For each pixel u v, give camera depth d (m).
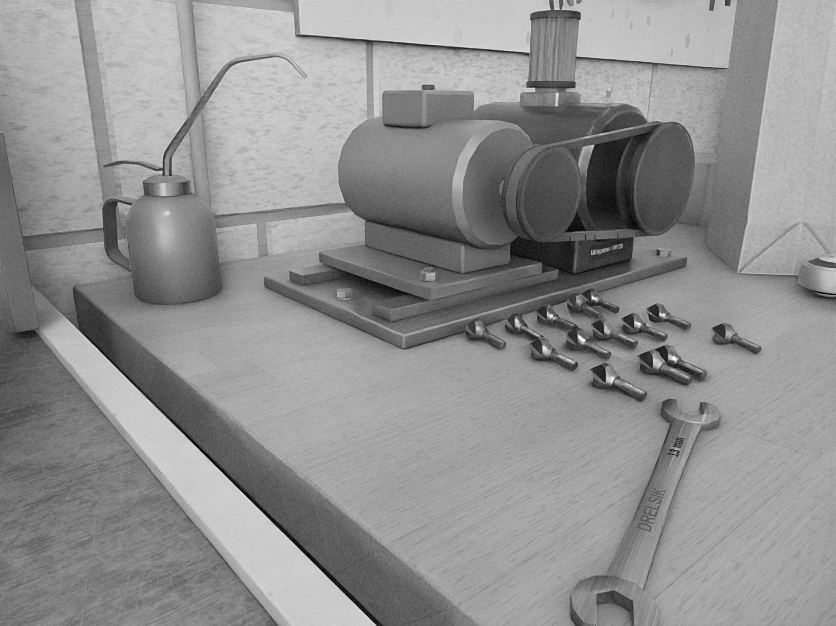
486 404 0.385
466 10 0.856
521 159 0.475
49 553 0.235
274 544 0.232
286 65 0.725
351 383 0.412
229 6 0.675
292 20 0.717
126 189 0.648
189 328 0.508
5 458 0.296
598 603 0.232
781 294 0.614
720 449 0.337
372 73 0.808
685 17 1.190
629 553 0.252
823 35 0.609
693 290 0.624
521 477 0.311
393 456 0.328
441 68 0.868
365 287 0.580
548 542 0.265
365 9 0.759
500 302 0.541
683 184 0.610
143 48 0.627
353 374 0.426
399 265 0.568
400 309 0.493
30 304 0.438
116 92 0.621
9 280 0.427
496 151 0.508
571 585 0.241
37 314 0.475
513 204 0.472
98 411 0.342
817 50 0.613
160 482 0.281
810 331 0.514
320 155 0.781
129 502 0.265
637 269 0.652
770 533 0.272
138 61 0.627
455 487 0.302
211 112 0.684
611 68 1.105
